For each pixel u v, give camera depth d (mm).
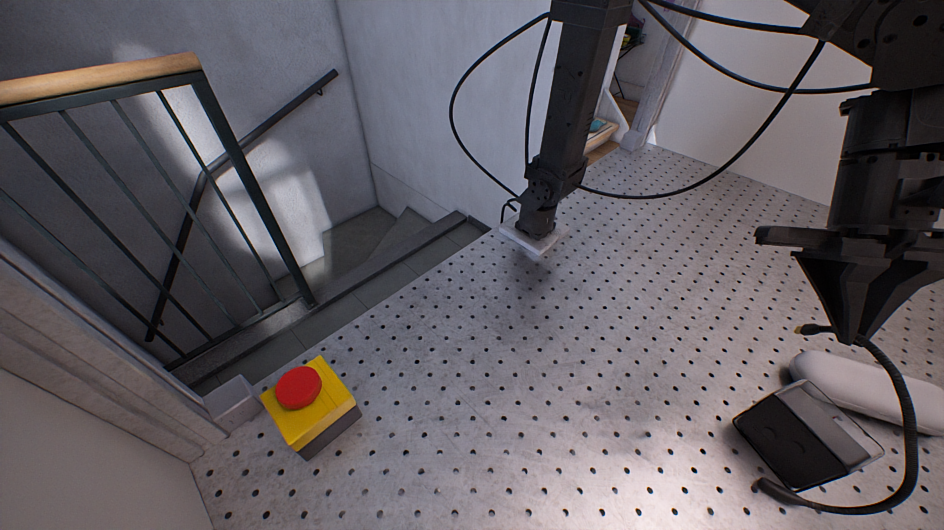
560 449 372
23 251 1521
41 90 721
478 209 1925
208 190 1914
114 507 222
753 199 722
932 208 251
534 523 326
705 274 563
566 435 383
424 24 1522
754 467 364
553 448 373
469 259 576
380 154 2395
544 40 402
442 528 322
